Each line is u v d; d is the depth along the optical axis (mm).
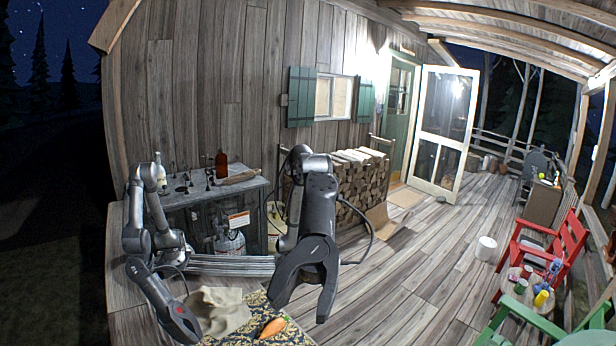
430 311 1602
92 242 1972
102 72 1151
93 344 981
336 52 2361
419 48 3332
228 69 1756
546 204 2357
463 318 1480
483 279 1868
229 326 654
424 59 3518
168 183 1557
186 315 521
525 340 1107
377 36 2665
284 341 651
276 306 336
